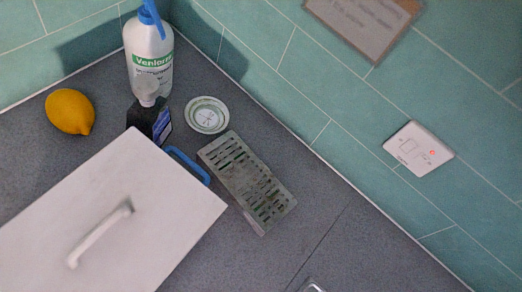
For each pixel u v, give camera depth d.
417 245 0.720
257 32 0.658
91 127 0.662
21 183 0.582
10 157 0.598
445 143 0.536
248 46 0.699
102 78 0.719
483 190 0.542
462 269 0.683
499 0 0.382
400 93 0.535
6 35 0.539
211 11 0.710
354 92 0.592
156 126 0.596
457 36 0.432
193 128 0.690
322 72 0.611
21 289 0.414
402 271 0.683
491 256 0.613
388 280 0.666
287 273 0.624
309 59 0.613
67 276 0.431
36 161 0.606
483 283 0.668
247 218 0.633
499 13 0.389
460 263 0.676
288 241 0.652
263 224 0.620
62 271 0.433
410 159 0.589
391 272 0.676
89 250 0.452
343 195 0.732
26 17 0.543
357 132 0.644
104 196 0.489
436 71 0.476
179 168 0.537
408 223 0.706
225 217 0.643
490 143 0.488
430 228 0.673
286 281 0.616
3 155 0.596
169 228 0.491
